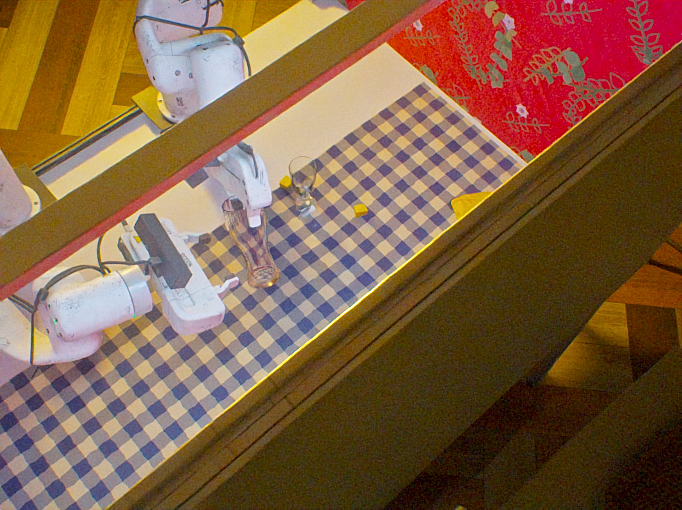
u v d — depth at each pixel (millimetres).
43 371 1582
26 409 1547
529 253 681
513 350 1139
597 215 791
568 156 624
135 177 579
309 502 799
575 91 1579
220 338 1621
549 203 596
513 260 653
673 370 1576
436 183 1809
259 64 1961
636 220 1047
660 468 1484
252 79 624
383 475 1098
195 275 1205
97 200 569
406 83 1944
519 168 1833
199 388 1572
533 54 1609
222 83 1128
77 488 1480
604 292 1522
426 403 895
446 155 1846
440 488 2307
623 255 1262
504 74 1716
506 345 1038
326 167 1823
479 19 1674
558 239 733
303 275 1692
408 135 1870
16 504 1466
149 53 1170
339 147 1850
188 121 604
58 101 2923
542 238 673
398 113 1900
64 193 1775
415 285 569
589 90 1548
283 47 1988
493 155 1849
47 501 1469
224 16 3137
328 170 1819
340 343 547
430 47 1867
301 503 768
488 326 813
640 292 2615
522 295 825
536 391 2449
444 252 581
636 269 1663
